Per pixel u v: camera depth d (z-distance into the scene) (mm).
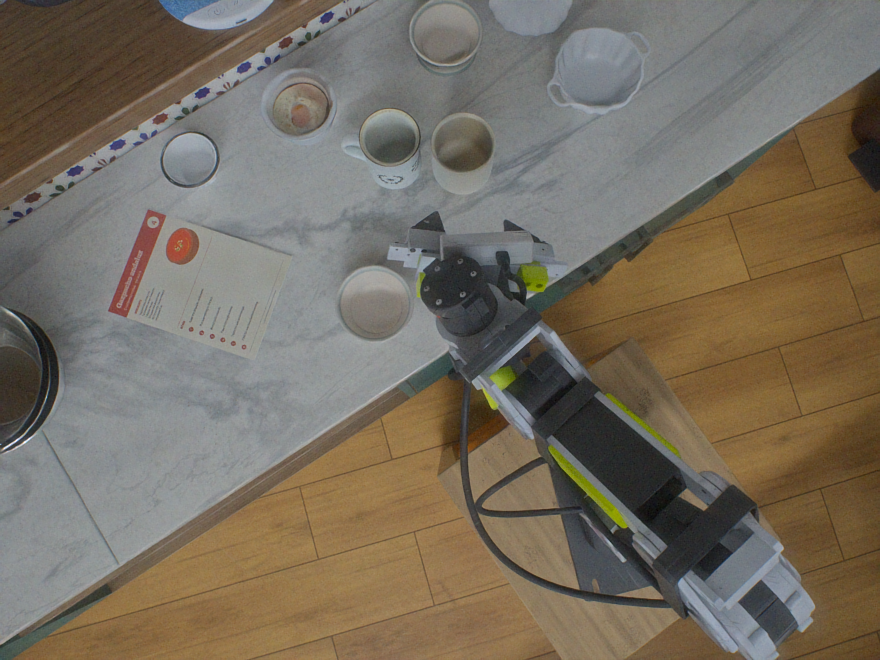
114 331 956
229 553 1790
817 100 1000
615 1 1020
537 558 933
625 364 967
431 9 977
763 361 1855
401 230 975
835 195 1914
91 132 514
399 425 1833
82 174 978
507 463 949
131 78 517
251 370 950
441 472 949
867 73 1006
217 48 520
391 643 1762
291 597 1777
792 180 1919
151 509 926
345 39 1011
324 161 988
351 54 1008
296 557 1789
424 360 952
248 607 1773
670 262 1889
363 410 1352
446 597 1777
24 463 933
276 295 961
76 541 920
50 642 1761
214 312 958
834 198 1913
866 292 1879
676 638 1764
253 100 999
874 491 1811
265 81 1003
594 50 993
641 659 1758
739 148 991
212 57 521
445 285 659
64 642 1761
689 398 1842
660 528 681
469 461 950
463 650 1760
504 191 982
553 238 974
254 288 962
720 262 1889
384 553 1791
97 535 921
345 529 1798
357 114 997
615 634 921
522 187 983
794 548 1793
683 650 1760
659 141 992
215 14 512
